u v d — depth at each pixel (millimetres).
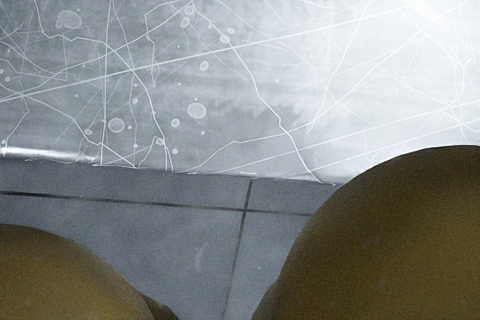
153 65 267
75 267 61
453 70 286
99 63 264
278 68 275
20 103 262
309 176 286
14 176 1228
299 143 282
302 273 60
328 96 280
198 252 1309
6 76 260
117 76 266
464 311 55
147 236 1288
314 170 286
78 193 1252
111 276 63
